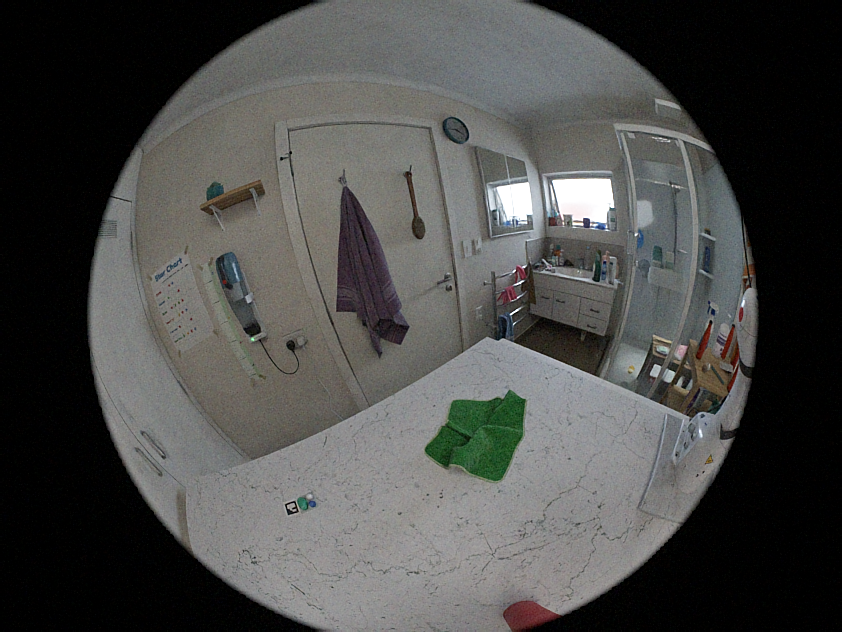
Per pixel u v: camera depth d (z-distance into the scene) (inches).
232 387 27.60
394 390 51.38
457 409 18.40
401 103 29.83
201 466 13.22
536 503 8.54
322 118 23.20
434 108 34.16
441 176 41.38
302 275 31.82
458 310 56.77
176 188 11.49
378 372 47.10
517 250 66.10
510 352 24.89
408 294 46.16
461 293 54.69
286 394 35.03
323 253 33.45
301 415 37.86
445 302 53.11
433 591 3.75
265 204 24.60
